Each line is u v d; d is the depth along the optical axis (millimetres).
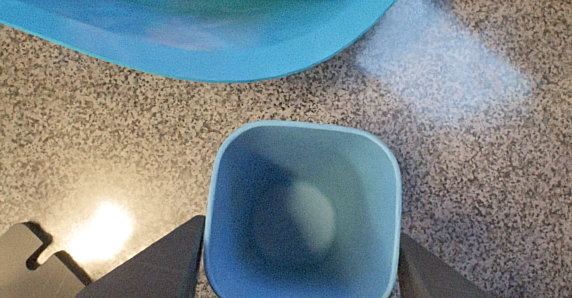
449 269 148
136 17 206
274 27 205
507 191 303
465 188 301
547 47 313
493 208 301
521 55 311
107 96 290
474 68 308
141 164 288
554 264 301
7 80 286
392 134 300
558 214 304
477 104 306
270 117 296
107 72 291
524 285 299
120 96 290
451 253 297
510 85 309
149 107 291
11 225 280
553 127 308
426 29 308
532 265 300
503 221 301
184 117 292
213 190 154
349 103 300
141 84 292
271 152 192
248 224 241
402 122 302
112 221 284
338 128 158
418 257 153
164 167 289
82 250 281
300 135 168
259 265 220
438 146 302
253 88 296
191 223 159
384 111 301
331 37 187
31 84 287
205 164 291
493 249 299
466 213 300
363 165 181
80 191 284
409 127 302
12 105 285
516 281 299
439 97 305
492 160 304
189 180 289
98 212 284
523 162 305
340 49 183
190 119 292
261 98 296
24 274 269
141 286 123
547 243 302
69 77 289
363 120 300
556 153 307
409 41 306
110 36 173
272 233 248
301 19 205
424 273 144
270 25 208
